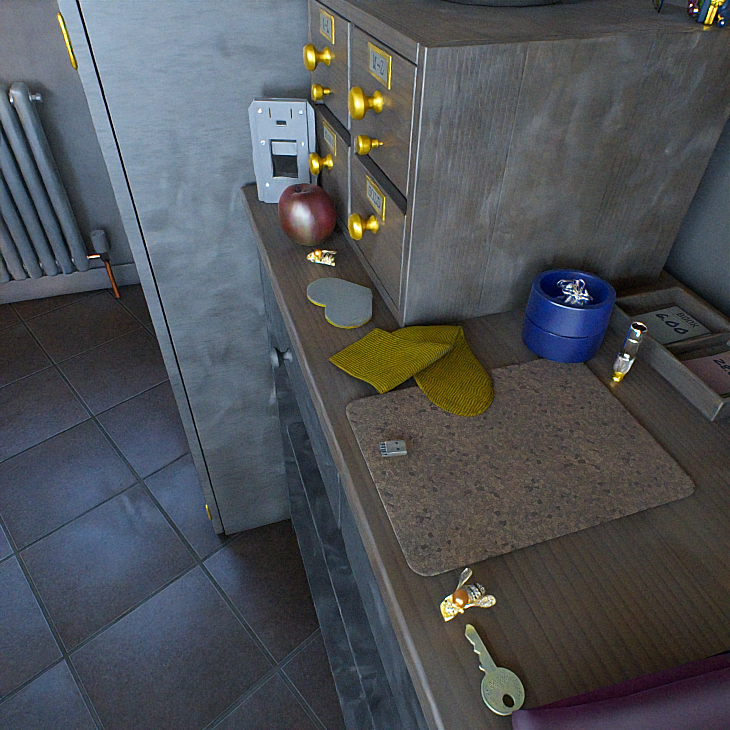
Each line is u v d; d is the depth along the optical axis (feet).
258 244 2.247
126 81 2.191
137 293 6.825
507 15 1.529
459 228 1.567
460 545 1.185
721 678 0.925
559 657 1.025
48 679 3.547
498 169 1.483
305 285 1.947
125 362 5.859
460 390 1.526
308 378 1.616
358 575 1.686
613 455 1.378
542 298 1.570
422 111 1.315
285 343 2.357
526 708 0.961
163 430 5.151
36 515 4.450
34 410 5.316
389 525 1.229
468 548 1.180
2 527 4.370
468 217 1.552
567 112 1.437
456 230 1.568
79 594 3.968
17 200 5.601
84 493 4.614
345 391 1.548
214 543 4.288
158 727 3.357
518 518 1.238
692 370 1.597
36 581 4.036
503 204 1.561
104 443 5.022
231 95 2.341
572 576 1.146
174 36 2.145
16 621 3.818
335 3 1.763
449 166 1.431
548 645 1.041
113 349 6.015
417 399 1.516
